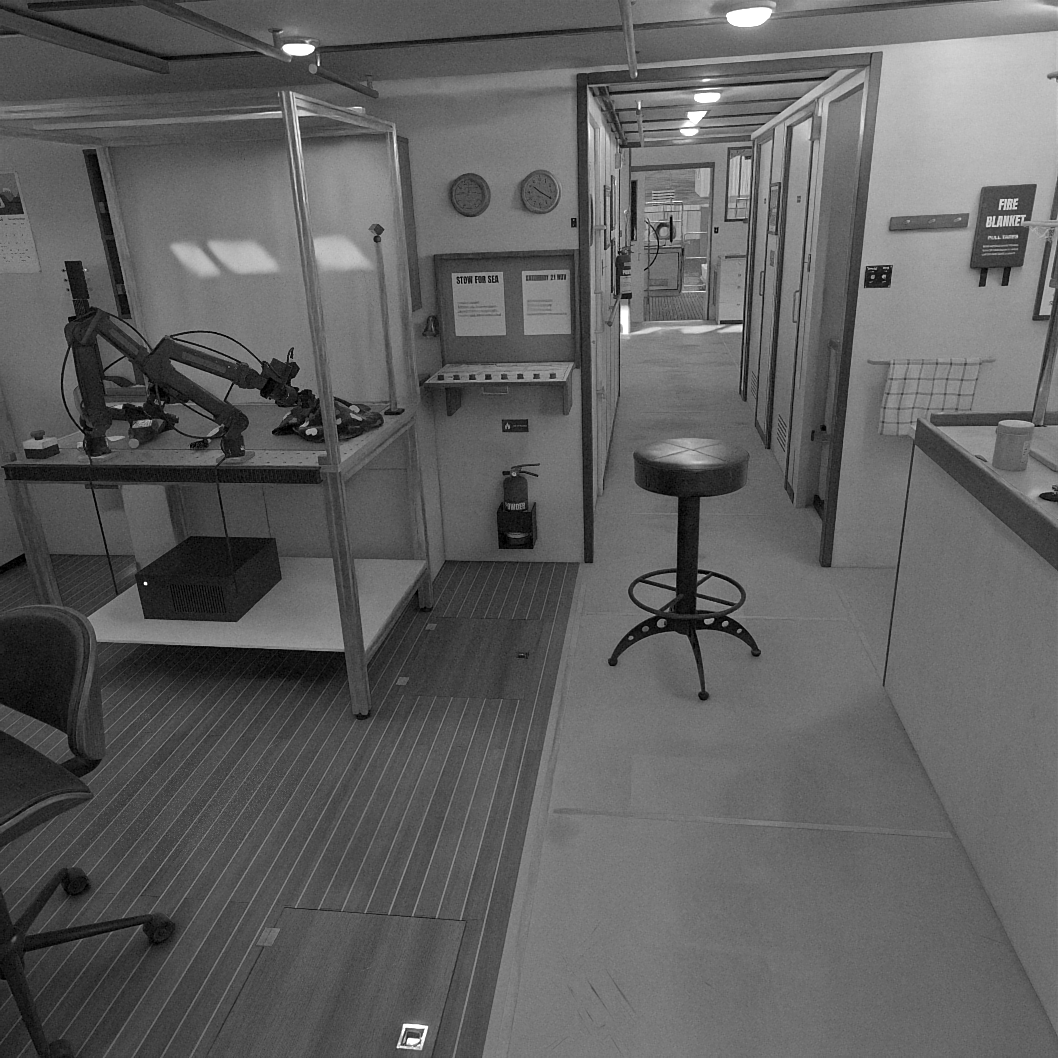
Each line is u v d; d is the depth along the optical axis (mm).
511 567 3927
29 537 2726
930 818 2240
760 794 2353
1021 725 1814
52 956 1935
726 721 2689
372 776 2497
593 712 2766
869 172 3206
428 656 3163
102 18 2209
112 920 1907
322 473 2483
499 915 1985
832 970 1813
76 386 3979
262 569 3145
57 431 4076
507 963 1859
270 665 3148
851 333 3418
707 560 3913
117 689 3032
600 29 2525
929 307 3355
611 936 1916
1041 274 3245
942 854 2118
